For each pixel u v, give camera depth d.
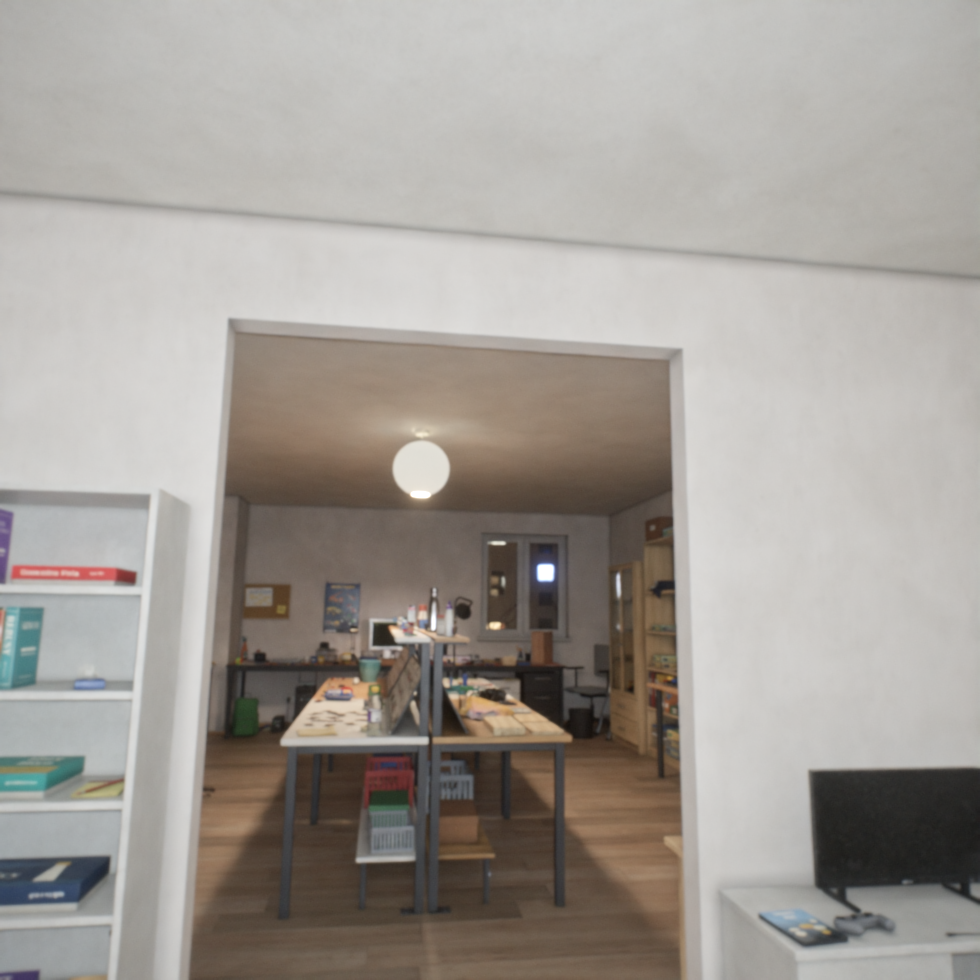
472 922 3.099
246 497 8.227
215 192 2.226
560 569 9.185
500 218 2.352
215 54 1.673
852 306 2.627
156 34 1.617
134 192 2.232
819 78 1.723
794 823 2.298
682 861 2.584
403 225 2.402
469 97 1.802
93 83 1.771
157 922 1.997
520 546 9.157
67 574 1.829
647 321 2.499
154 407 2.213
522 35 1.607
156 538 1.847
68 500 1.979
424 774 3.282
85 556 2.082
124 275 2.263
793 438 2.509
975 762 2.419
